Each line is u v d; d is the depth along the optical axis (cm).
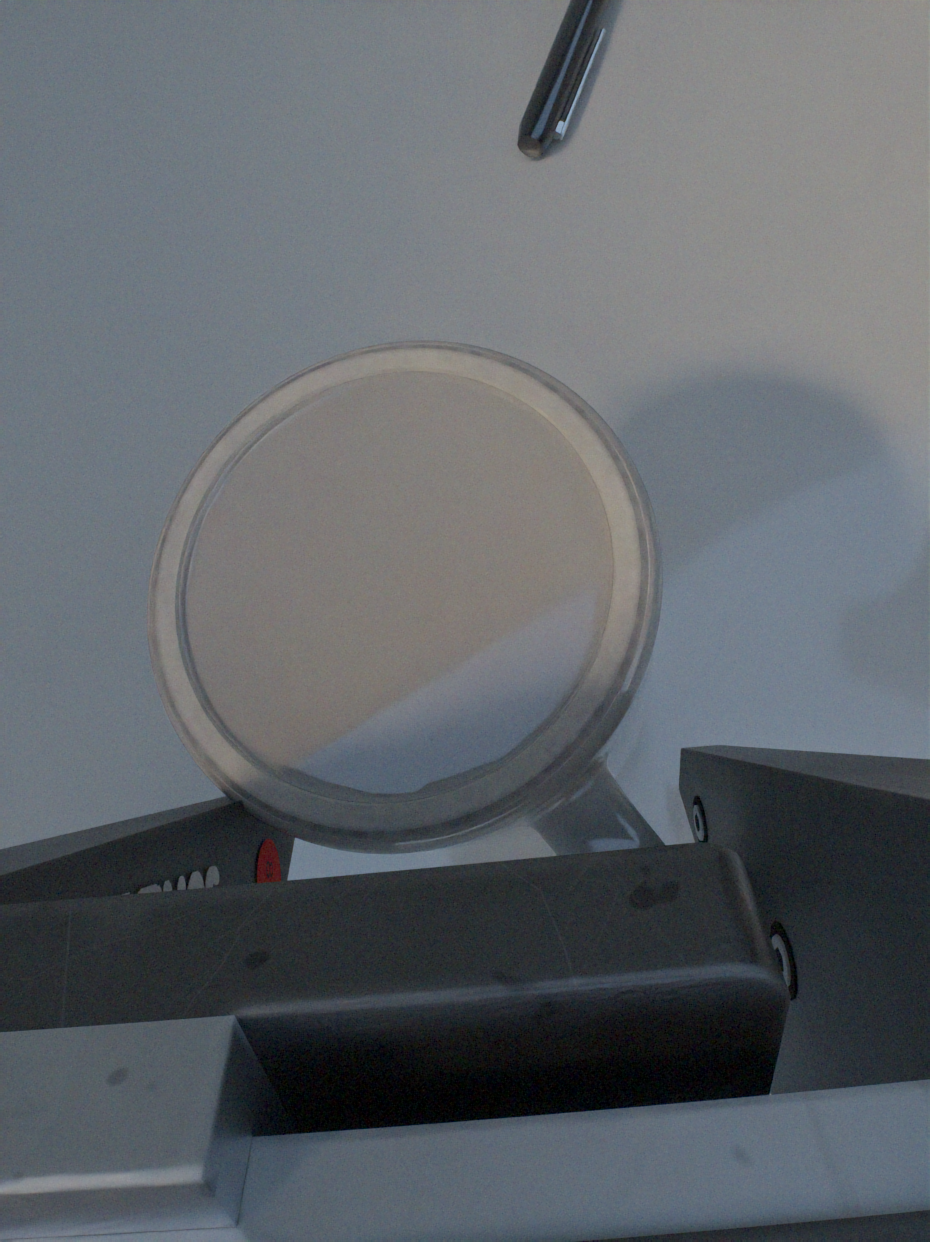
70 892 7.3
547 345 23.8
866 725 19.5
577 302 24.0
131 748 23.1
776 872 9.2
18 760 23.7
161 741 22.9
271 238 26.8
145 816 11.0
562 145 25.5
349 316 25.4
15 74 31.4
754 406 22.1
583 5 25.3
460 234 25.4
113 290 27.5
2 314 28.2
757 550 21.1
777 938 9.2
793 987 8.9
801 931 8.5
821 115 24.0
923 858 5.7
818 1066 8.4
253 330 25.9
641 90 25.5
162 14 30.6
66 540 25.3
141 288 27.3
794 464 21.5
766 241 23.3
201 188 27.9
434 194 25.9
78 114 30.1
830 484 21.2
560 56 24.9
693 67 25.3
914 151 23.1
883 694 19.6
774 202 23.6
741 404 22.2
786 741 19.8
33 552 25.4
